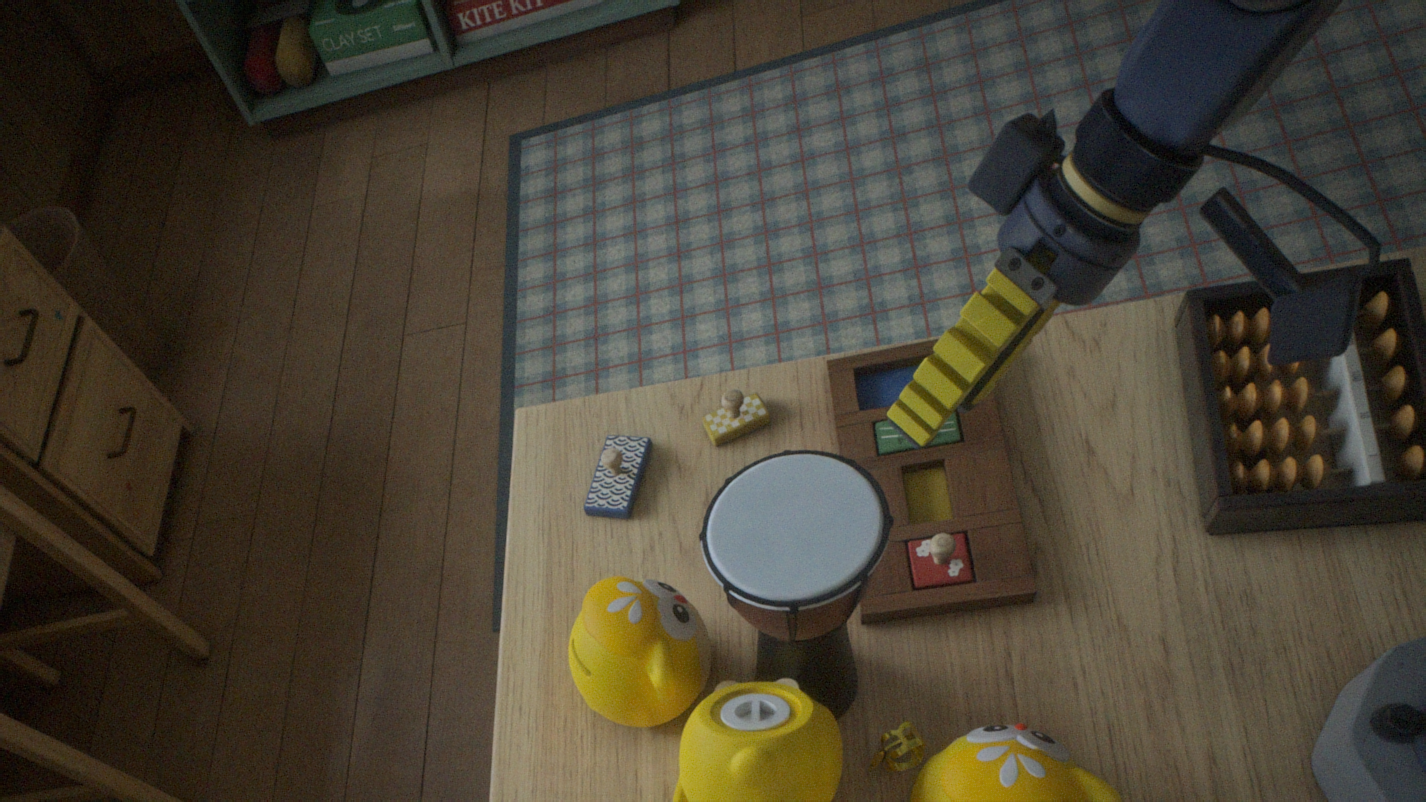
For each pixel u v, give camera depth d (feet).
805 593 1.566
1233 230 1.065
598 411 2.669
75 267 6.241
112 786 4.988
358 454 6.271
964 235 5.574
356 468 6.232
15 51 7.591
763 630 1.749
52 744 4.606
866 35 6.364
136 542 6.046
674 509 2.486
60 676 6.293
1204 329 2.150
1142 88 1.002
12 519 4.579
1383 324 2.119
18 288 5.230
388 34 7.055
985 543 2.168
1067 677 2.064
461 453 6.033
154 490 6.242
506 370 6.160
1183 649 2.019
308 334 6.826
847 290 5.660
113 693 6.114
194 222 7.677
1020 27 6.021
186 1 6.766
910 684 2.153
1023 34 5.994
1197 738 1.950
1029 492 2.239
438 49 7.152
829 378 2.441
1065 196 1.104
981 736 1.785
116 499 5.885
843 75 6.291
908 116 6.014
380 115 7.514
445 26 6.977
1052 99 5.753
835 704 2.100
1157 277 5.136
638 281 6.130
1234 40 0.934
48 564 6.174
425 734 5.371
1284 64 0.981
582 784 2.281
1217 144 5.329
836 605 1.629
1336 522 2.002
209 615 6.124
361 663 5.669
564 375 6.012
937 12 6.261
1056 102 5.737
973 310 1.193
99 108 8.451
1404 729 1.687
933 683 2.139
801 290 5.751
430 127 7.292
